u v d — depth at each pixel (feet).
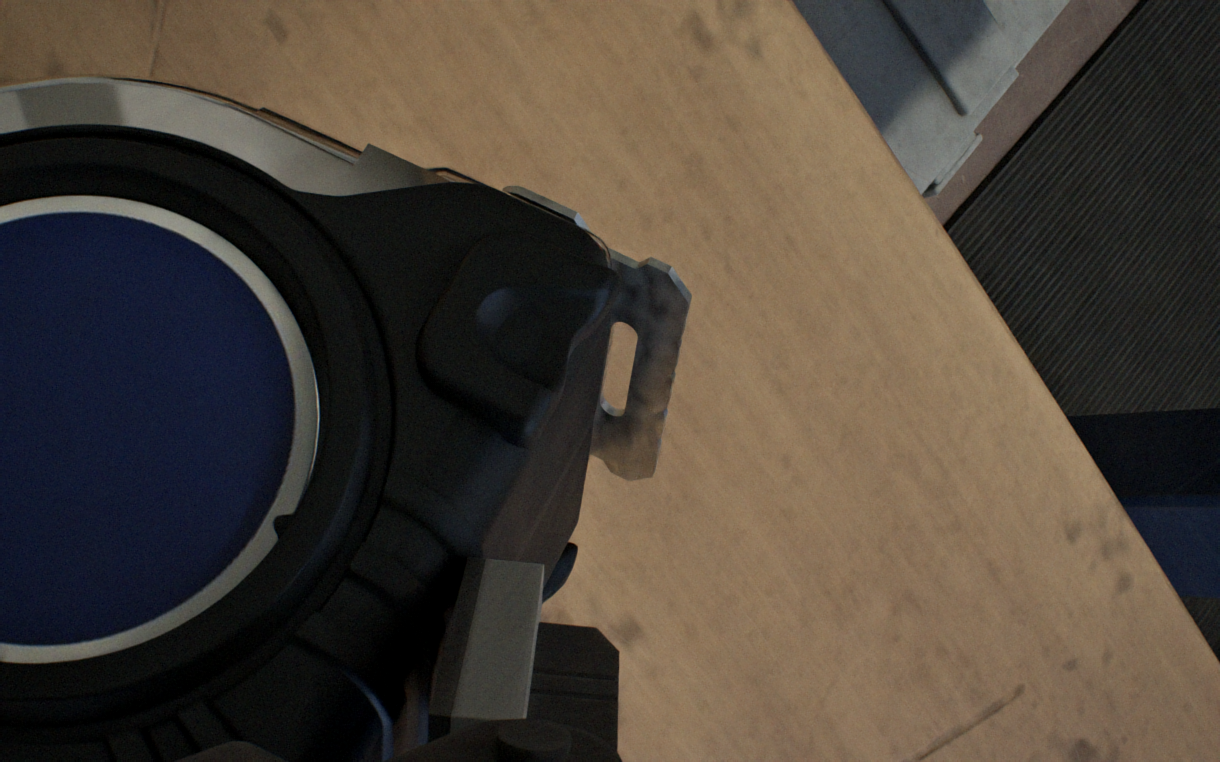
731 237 1.190
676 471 1.165
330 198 0.604
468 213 0.608
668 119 1.173
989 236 4.881
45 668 0.493
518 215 0.610
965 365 1.269
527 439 0.565
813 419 1.212
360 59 1.082
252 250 0.591
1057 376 4.965
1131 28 5.147
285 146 0.622
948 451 1.260
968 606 1.262
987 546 1.272
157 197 0.598
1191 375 5.192
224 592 0.525
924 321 1.255
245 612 0.511
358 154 0.625
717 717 1.171
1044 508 1.296
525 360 0.580
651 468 0.705
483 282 0.585
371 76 1.085
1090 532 1.314
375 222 0.601
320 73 1.070
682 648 1.162
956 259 1.269
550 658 0.515
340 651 0.513
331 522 0.531
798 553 1.202
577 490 0.679
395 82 1.091
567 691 0.494
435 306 0.579
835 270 1.224
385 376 0.572
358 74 1.081
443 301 0.579
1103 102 5.086
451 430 0.560
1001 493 1.279
